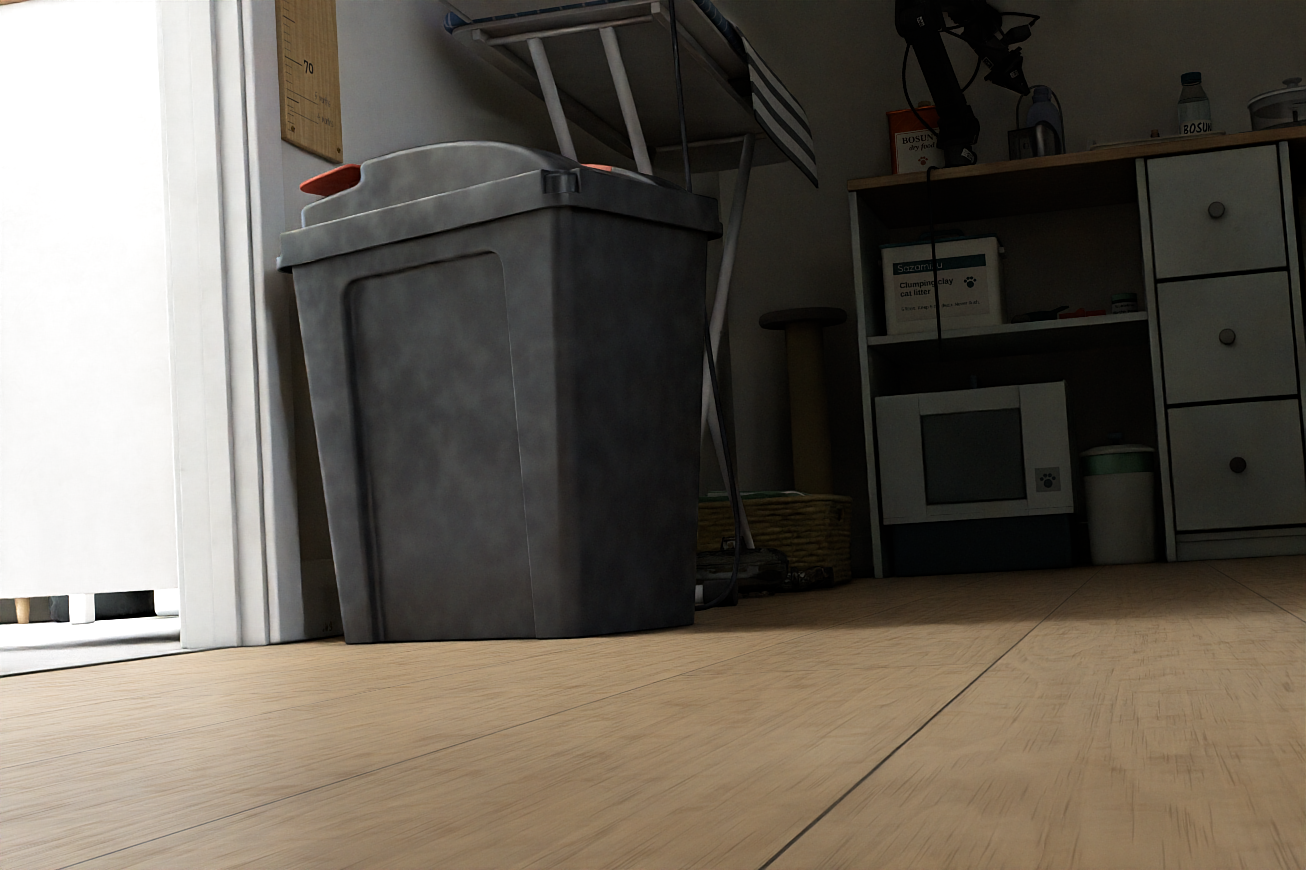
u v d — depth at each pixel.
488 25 2.465
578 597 1.632
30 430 2.292
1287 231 3.453
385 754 0.683
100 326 2.271
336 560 1.820
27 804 0.591
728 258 2.881
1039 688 0.801
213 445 1.950
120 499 2.250
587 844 0.435
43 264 2.300
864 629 1.465
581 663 1.220
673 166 3.417
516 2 2.391
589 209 1.647
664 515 1.738
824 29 4.248
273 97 2.022
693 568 1.777
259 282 1.964
